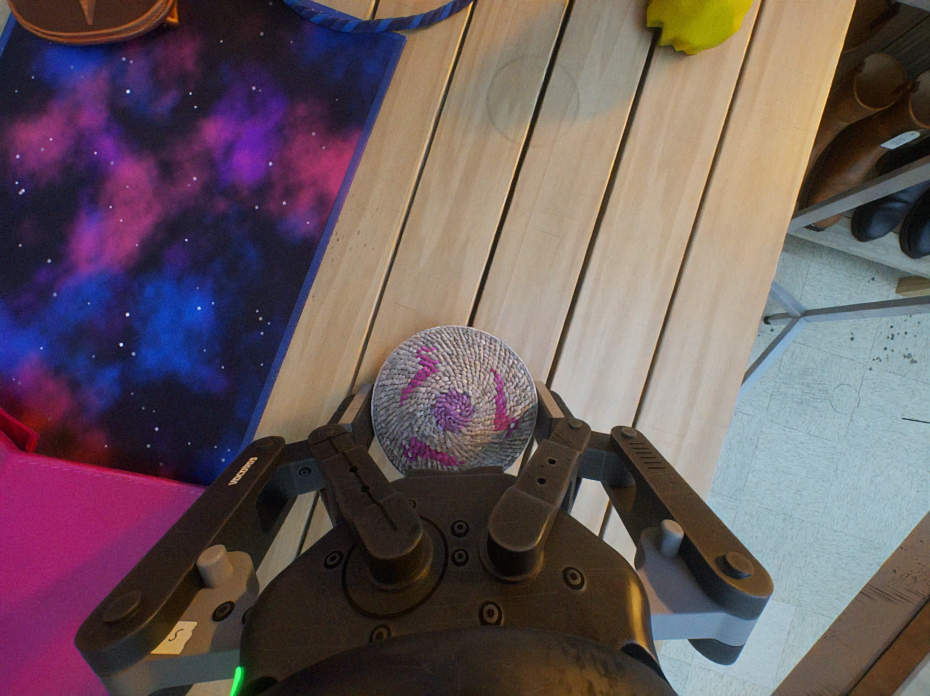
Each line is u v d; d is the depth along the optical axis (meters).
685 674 1.069
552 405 0.132
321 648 0.053
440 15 0.174
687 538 0.073
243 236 0.172
